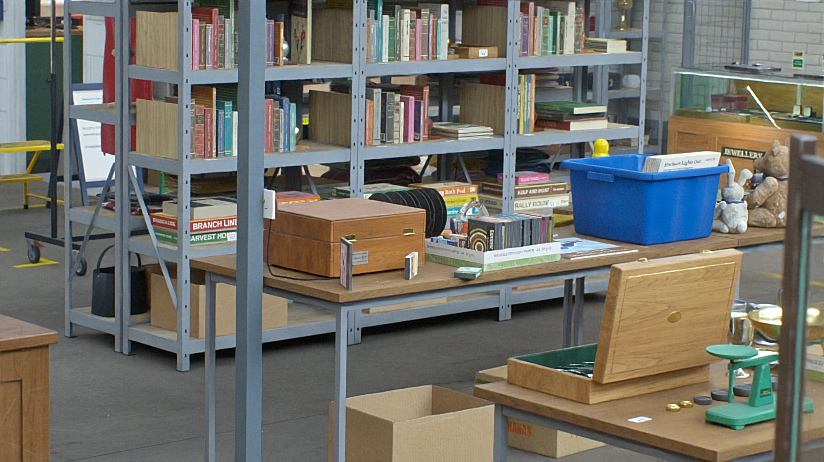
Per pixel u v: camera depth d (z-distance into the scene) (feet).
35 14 46.203
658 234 23.344
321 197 30.277
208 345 21.846
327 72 28.005
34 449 15.107
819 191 7.360
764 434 14.862
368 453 22.074
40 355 15.037
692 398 15.927
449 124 30.560
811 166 7.438
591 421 15.247
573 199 23.959
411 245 21.322
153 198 28.270
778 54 48.783
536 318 31.145
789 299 7.661
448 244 21.804
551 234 22.095
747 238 24.003
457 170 32.454
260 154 20.515
